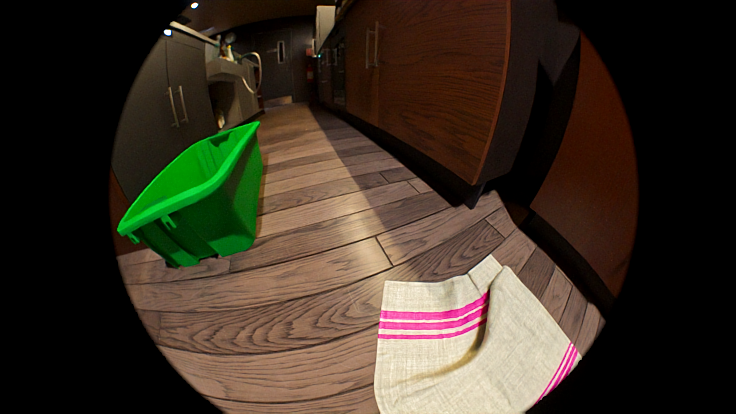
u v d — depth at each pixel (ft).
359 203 1.497
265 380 0.346
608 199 0.349
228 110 3.788
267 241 1.085
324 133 3.349
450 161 1.326
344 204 1.480
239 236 0.900
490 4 0.408
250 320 0.601
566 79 0.790
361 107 2.835
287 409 0.244
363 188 1.690
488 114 0.862
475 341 0.553
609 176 0.328
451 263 0.997
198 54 1.243
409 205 1.488
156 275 0.499
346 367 0.497
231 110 3.849
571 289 0.576
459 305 0.690
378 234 1.217
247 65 4.260
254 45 7.281
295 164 2.126
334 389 0.392
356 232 1.221
